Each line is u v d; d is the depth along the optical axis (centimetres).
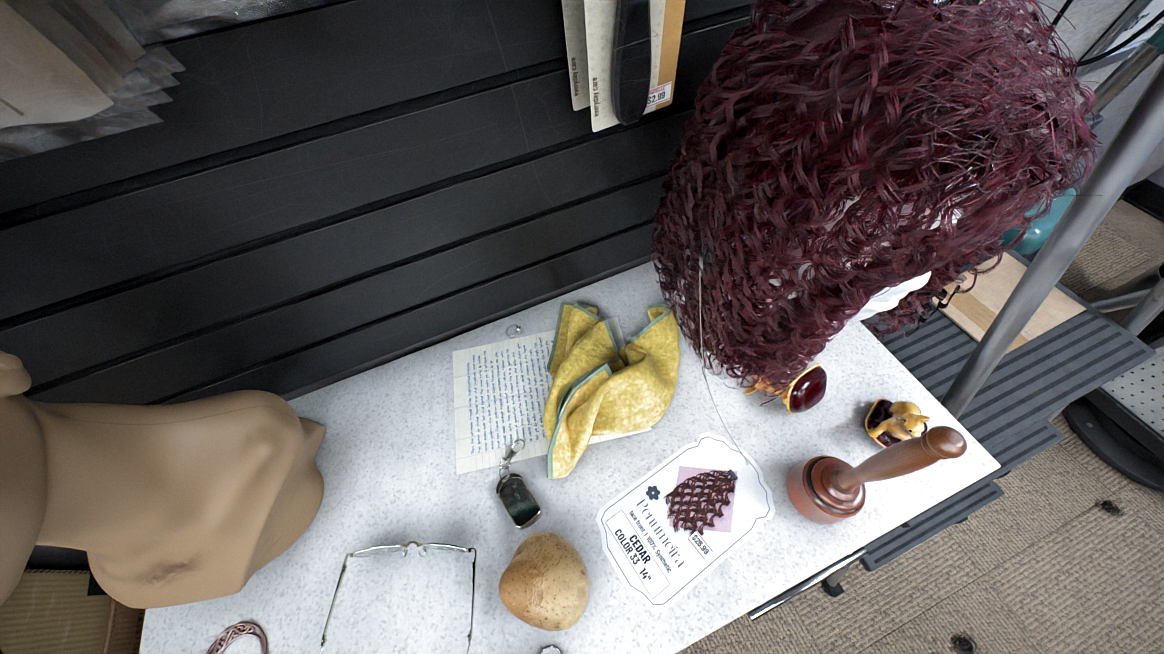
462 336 57.0
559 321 57.0
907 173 23.8
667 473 45.3
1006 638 99.5
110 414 29.7
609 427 46.9
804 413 48.1
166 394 44.4
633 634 37.9
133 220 30.2
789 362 35.5
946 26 21.1
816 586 107.6
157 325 37.6
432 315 51.9
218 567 36.7
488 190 40.7
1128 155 32.4
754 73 30.2
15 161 25.1
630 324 56.3
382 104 30.9
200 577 36.3
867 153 22.0
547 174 42.1
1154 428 109.1
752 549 41.0
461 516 44.4
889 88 21.2
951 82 19.5
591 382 47.4
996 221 21.8
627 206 50.7
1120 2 62.8
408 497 45.8
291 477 40.8
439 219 41.0
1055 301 69.6
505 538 42.9
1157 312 63.3
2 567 20.7
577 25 29.8
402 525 44.3
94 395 40.7
